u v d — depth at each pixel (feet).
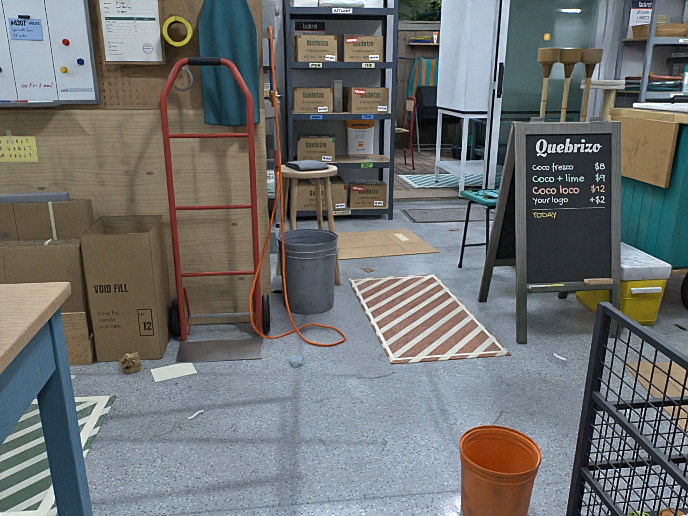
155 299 7.309
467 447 4.995
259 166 7.992
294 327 8.076
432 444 5.829
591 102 16.190
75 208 7.587
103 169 7.756
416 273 10.843
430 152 27.697
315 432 6.023
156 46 7.275
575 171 7.951
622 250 8.992
